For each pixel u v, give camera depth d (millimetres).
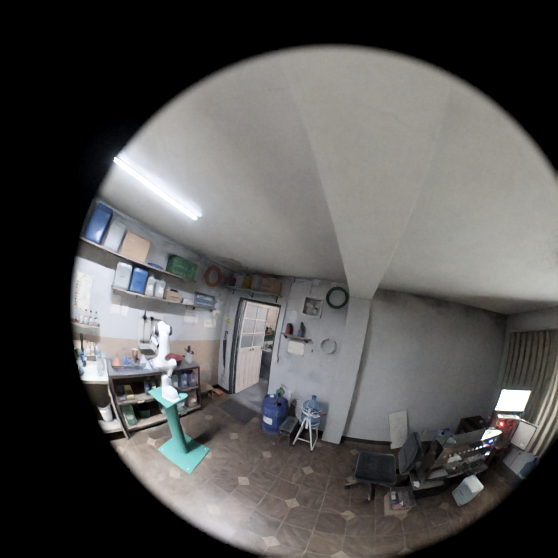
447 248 824
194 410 1379
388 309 2128
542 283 465
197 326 1972
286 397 2163
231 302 2616
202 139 217
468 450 646
